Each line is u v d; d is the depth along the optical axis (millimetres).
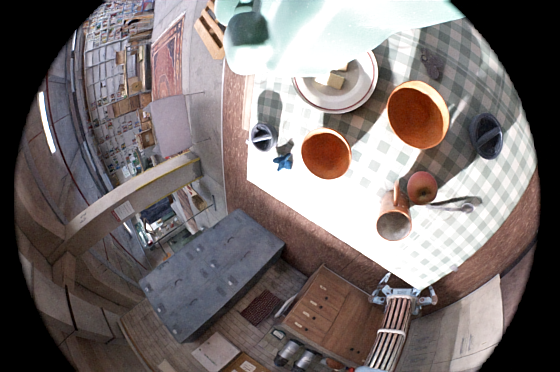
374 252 417
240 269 1712
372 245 411
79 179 2468
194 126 2107
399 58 155
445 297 817
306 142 350
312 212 503
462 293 647
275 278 2125
